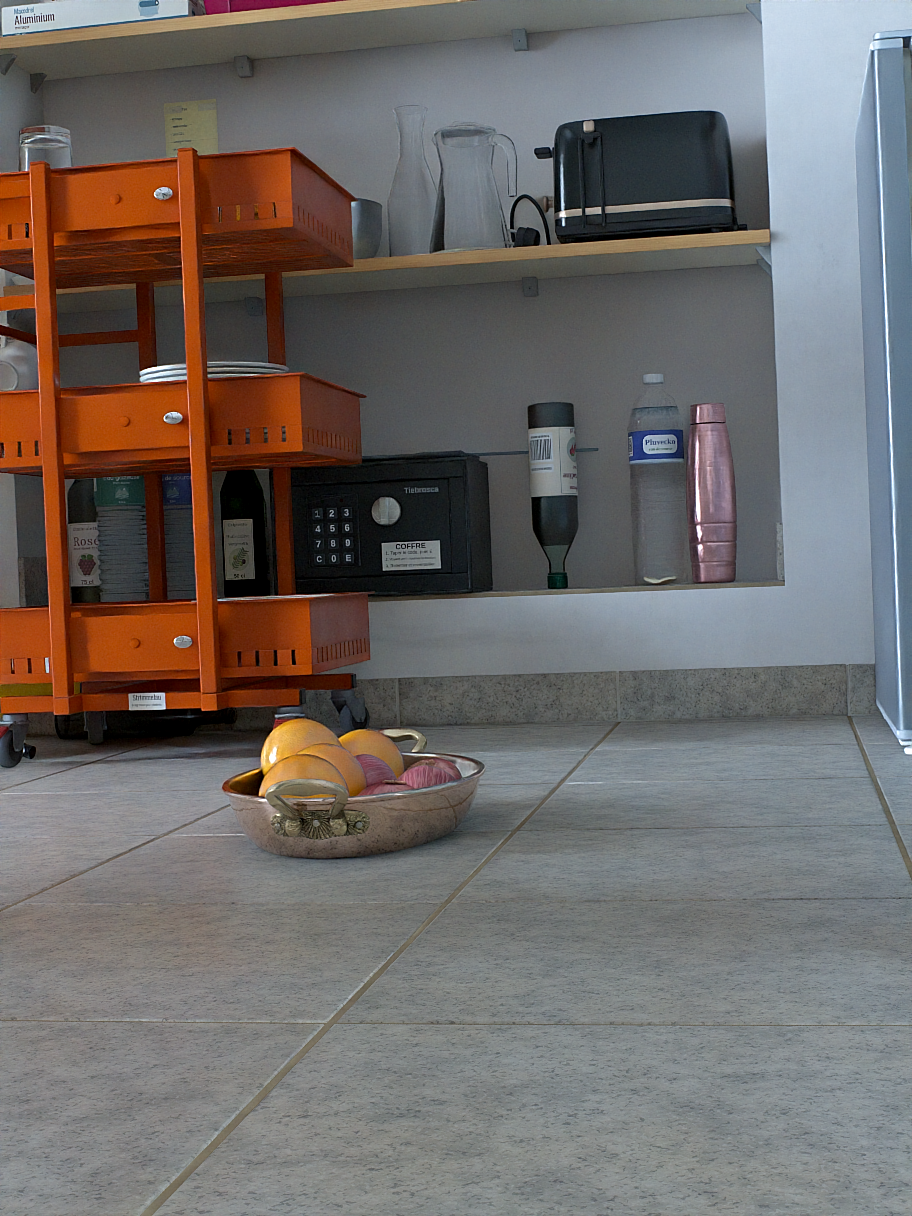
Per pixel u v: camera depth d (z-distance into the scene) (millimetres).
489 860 1465
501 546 2863
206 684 2262
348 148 2889
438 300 2869
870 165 2159
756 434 2785
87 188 2283
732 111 2776
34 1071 881
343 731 2683
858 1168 693
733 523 2664
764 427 2782
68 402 2297
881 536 2244
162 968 1104
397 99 2871
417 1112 790
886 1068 826
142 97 2949
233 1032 942
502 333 2852
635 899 1265
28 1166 737
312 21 2720
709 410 2655
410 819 1505
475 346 2861
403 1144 747
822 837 1501
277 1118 790
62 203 2290
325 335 2905
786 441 2600
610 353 2822
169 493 2858
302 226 2304
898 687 2070
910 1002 944
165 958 1133
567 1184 690
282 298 2630
